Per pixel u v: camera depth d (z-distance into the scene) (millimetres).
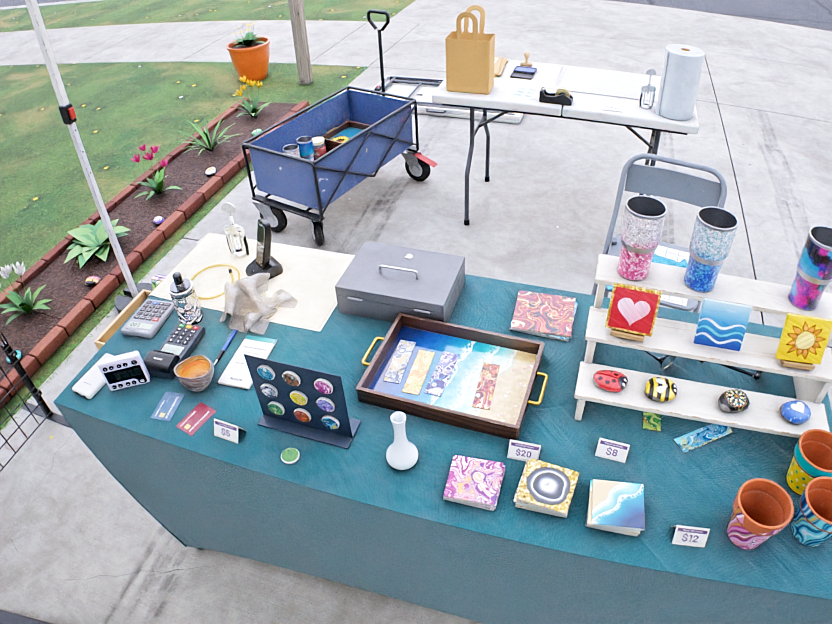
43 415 2297
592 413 1334
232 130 4285
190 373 1437
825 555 1021
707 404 1234
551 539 1104
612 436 1282
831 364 1193
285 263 1804
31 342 2600
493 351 1484
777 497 1035
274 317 1618
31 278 2980
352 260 1653
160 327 1598
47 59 2047
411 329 1554
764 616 1055
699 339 1231
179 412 1370
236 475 1291
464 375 1426
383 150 3265
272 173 3020
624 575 1084
